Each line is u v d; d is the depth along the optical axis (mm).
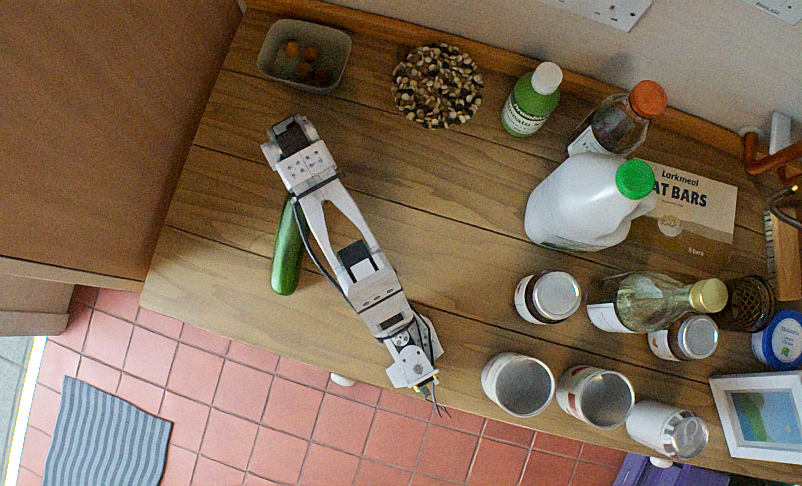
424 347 772
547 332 788
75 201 612
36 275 569
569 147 793
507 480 1574
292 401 1612
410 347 714
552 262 802
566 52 757
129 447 1585
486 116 833
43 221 557
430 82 753
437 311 794
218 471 1582
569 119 832
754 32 548
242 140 830
